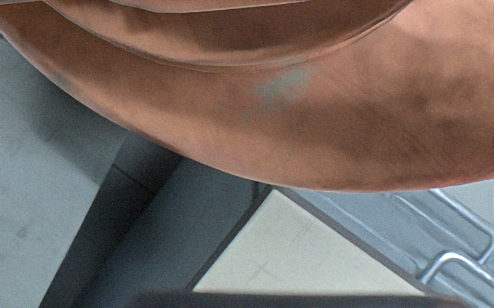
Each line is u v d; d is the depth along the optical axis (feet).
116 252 4.198
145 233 3.748
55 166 3.350
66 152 3.535
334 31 0.859
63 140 3.629
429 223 3.110
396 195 3.218
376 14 0.848
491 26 1.051
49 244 2.783
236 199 2.538
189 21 0.880
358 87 1.089
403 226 2.819
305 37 0.865
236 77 1.115
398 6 0.854
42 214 2.937
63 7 0.901
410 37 1.068
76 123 3.895
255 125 1.124
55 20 1.150
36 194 3.043
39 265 2.631
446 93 1.076
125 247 4.028
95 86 1.157
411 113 1.089
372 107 1.093
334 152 1.123
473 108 1.074
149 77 1.136
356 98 1.093
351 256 1.877
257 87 1.111
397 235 2.664
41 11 1.152
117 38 0.903
